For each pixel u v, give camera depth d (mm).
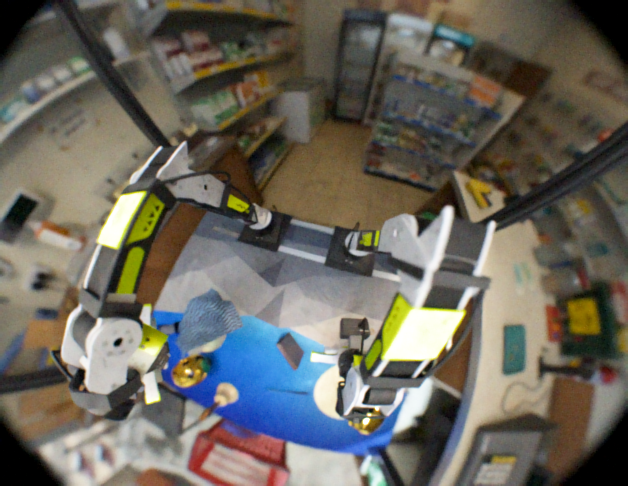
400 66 800
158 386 381
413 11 662
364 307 490
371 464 314
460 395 246
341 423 304
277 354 420
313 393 359
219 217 660
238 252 583
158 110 599
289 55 1472
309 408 333
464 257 97
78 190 363
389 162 1685
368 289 518
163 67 443
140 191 124
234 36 664
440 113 1032
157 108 587
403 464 248
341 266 532
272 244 570
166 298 486
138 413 524
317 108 1876
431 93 905
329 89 2347
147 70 398
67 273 286
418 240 125
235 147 863
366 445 255
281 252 583
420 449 316
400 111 1123
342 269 527
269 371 392
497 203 517
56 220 287
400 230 160
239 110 969
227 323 406
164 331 391
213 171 169
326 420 311
